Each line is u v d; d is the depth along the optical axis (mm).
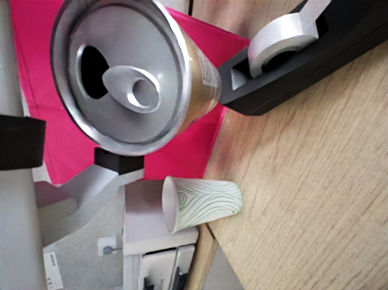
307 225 160
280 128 189
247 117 240
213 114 289
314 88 155
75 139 238
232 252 270
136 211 470
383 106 113
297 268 169
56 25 52
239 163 256
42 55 178
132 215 454
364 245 122
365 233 121
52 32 53
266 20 209
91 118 66
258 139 220
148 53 51
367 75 121
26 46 171
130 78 53
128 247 378
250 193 233
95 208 62
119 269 994
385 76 113
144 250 401
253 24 231
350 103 130
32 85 190
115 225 836
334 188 140
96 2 50
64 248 794
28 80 186
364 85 123
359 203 125
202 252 442
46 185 59
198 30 209
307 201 160
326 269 144
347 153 132
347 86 132
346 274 131
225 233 290
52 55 56
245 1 247
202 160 345
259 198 217
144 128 61
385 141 112
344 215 133
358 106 126
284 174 183
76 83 61
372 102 119
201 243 448
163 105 56
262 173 213
